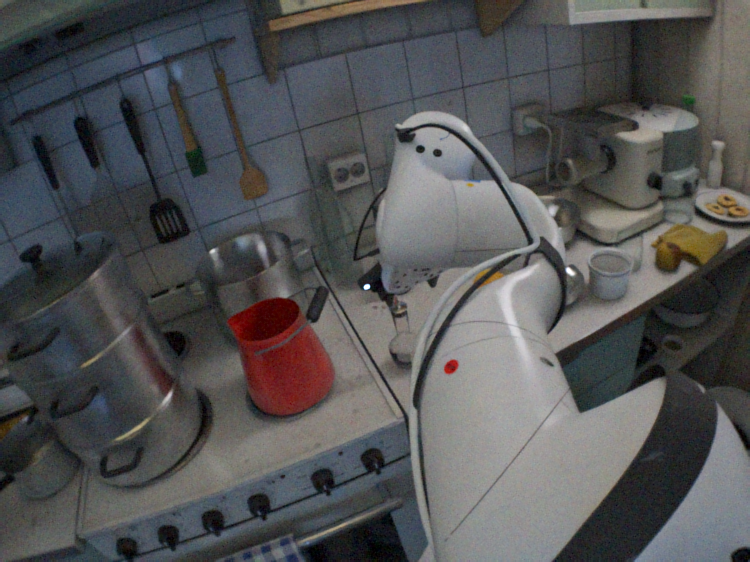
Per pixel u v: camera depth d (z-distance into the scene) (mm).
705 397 147
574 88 1256
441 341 237
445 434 198
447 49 1066
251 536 711
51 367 508
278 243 1019
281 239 1002
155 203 905
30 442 727
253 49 906
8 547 549
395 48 1020
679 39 1092
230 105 886
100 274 544
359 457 719
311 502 722
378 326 919
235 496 659
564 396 202
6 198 819
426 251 356
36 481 622
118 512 613
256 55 915
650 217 999
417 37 1028
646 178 970
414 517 867
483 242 354
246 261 1055
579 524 138
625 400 168
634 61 1292
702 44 1025
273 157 1033
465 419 195
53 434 758
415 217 347
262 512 652
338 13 730
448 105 1137
